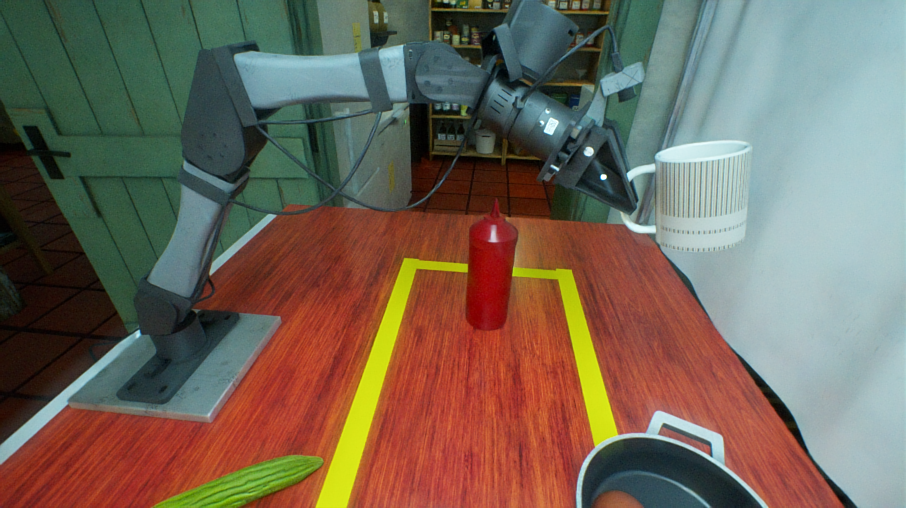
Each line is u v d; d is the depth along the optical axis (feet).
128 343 2.176
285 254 2.996
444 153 14.415
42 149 4.011
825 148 1.701
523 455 1.648
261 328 2.205
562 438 1.718
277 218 3.522
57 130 3.968
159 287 1.690
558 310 2.476
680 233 1.310
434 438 1.707
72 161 4.112
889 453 1.386
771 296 1.968
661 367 2.082
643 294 2.638
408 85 1.335
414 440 1.697
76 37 3.569
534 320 2.389
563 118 1.346
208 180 1.455
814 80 1.805
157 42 3.606
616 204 1.427
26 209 10.476
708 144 1.368
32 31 3.536
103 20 3.505
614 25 3.566
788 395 1.877
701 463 1.474
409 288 2.647
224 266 2.838
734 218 1.242
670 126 3.015
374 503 1.475
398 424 1.762
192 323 1.917
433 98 1.340
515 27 1.275
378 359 2.094
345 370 2.026
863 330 1.534
